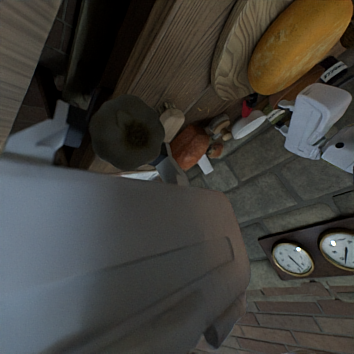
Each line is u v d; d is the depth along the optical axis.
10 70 0.261
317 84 0.282
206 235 0.092
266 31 0.236
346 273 0.568
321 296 0.634
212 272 0.081
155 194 0.079
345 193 0.557
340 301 0.598
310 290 0.655
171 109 0.302
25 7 0.211
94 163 0.387
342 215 0.571
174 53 0.227
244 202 0.791
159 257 0.067
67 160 0.641
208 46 0.244
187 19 0.194
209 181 0.908
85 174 0.059
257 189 0.745
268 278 0.757
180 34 0.206
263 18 0.219
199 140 0.437
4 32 0.222
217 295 0.075
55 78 0.903
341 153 0.281
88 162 0.386
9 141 0.053
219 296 0.076
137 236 0.061
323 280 0.624
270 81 0.265
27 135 0.058
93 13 0.578
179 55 0.233
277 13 0.223
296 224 0.660
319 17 0.196
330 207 0.589
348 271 0.564
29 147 0.056
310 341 0.676
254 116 0.526
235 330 0.906
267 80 0.265
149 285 0.058
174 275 0.067
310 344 0.677
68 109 0.077
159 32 0.195
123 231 0.058
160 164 0.125
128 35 0.301
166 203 0.081
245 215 0.796
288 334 0.728
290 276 0.683
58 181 0.051
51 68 0.852
